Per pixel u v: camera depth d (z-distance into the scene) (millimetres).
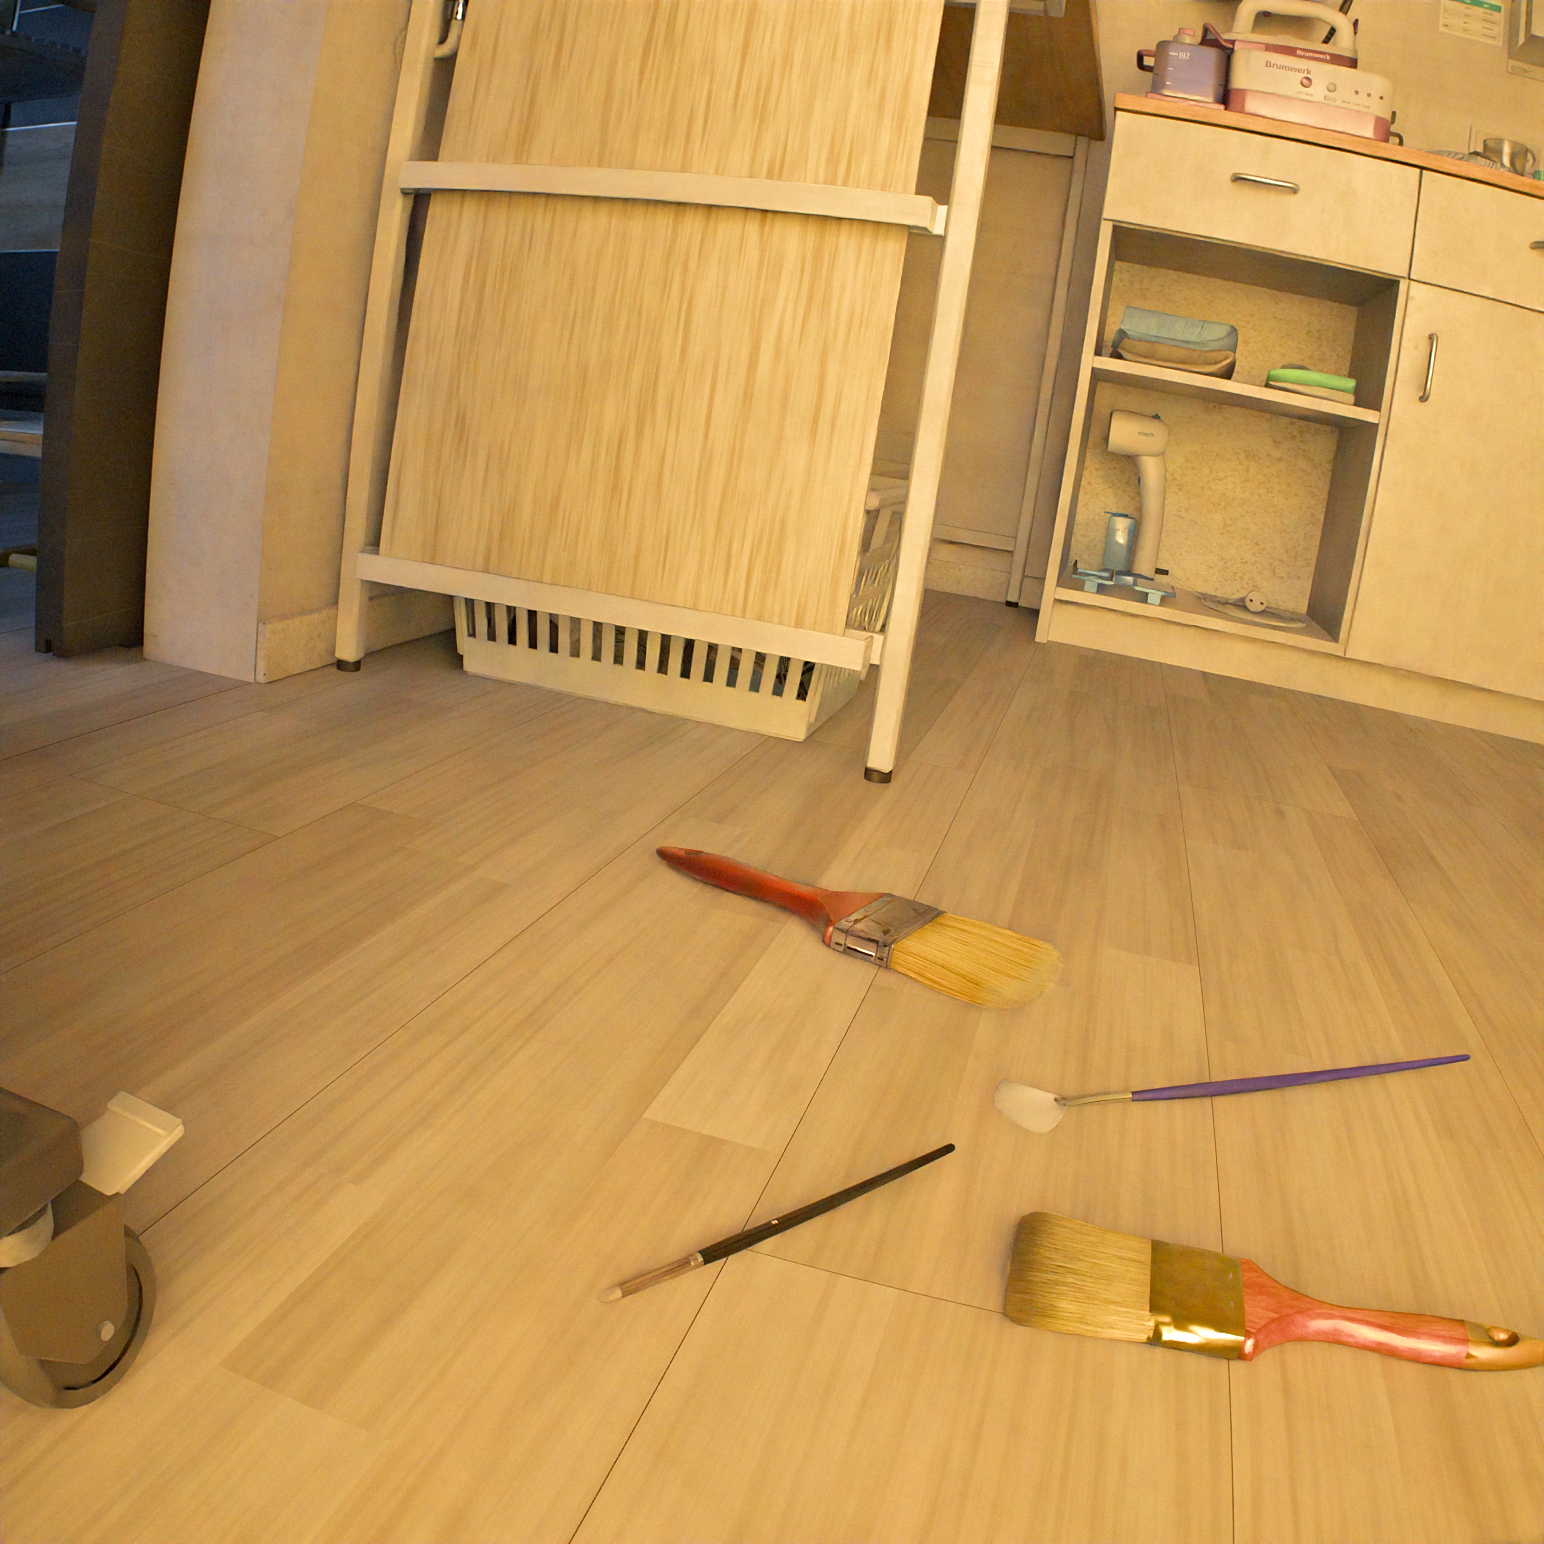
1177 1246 487
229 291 1084
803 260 1040
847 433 1054
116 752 917
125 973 603
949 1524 353
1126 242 2002
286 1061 557
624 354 1090
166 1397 348
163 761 915
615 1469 360
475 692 1239
